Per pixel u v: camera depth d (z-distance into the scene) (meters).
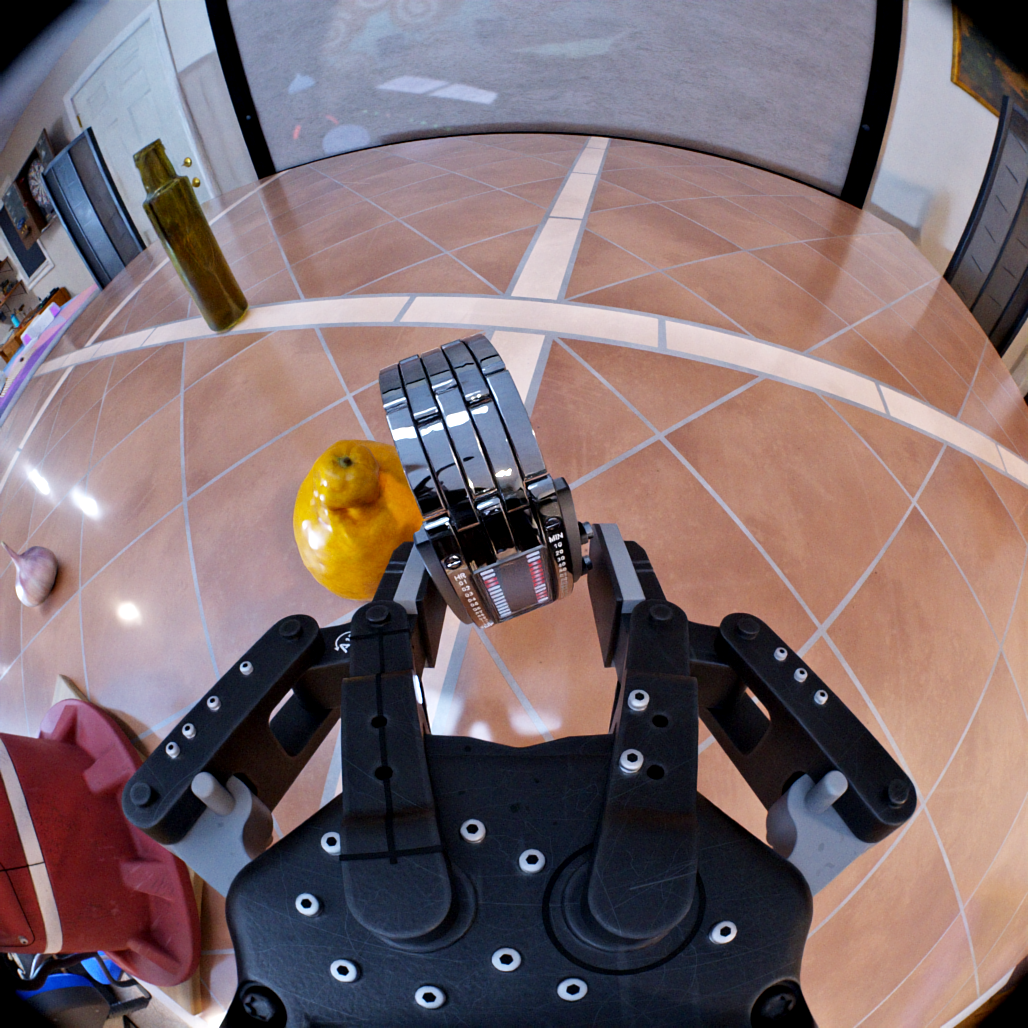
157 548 0.225
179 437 0.272
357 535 0.150
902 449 0.226
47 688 0.173
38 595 0.190
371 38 0.663
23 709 0.160
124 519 0.240
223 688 0.064
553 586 0.115
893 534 0.197
